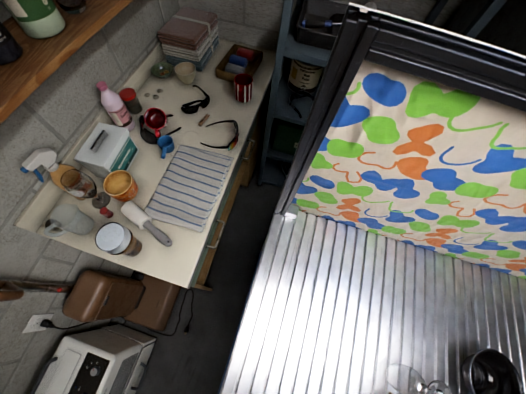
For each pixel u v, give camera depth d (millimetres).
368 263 766
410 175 492
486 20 588
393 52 266
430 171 462
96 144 737
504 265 732
